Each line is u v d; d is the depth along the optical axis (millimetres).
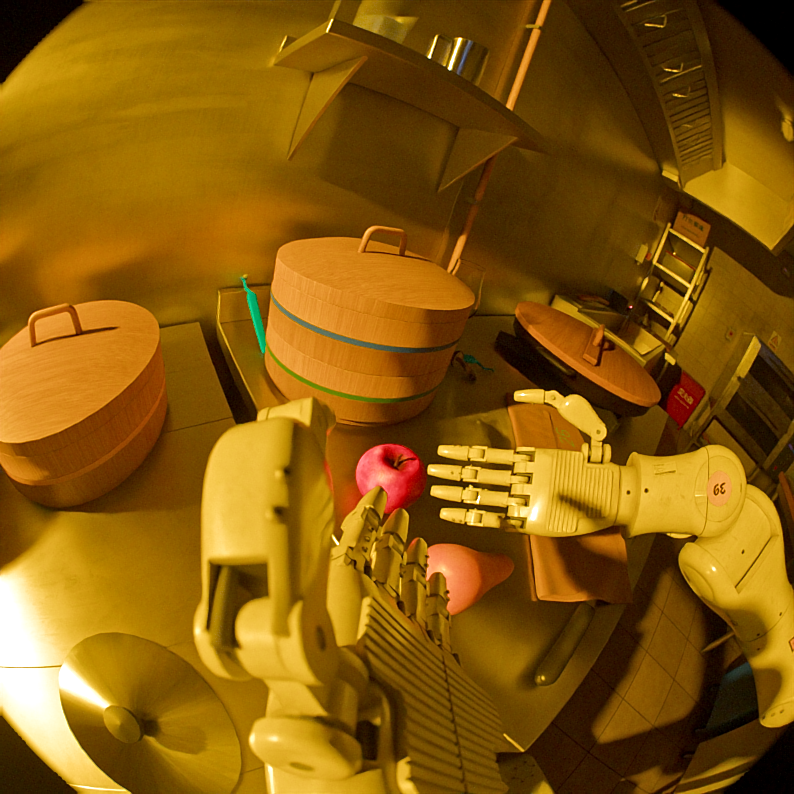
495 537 356
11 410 138
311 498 52
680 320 2891
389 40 223
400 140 530
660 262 2493
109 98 168
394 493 312
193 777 72
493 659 235
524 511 271
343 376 389
